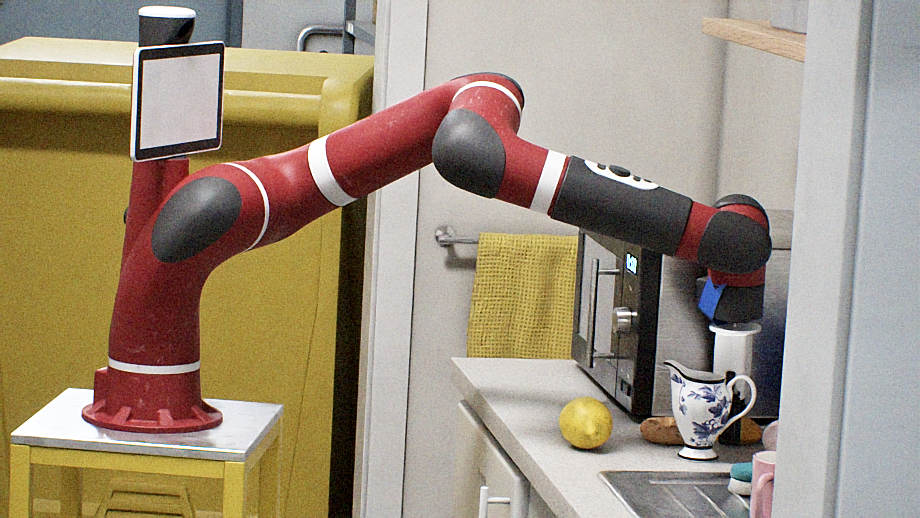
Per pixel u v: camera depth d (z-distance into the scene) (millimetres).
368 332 5093
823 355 1882
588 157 5098
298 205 3929
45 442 3757
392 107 3882
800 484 1928
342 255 5321
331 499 5407
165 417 3830
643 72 5088
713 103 5119
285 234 3956
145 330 3818
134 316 3817
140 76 3716
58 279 5346
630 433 3899
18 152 5308
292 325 5326
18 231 5335
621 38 5071
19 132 5301
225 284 5322
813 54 1926
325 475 5351
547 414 4004
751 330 3828
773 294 3966
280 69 5317
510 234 5044
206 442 3773
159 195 3820
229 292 5324
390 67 5000
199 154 5282
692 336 3957
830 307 1869
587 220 3668
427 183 5057
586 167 3669
